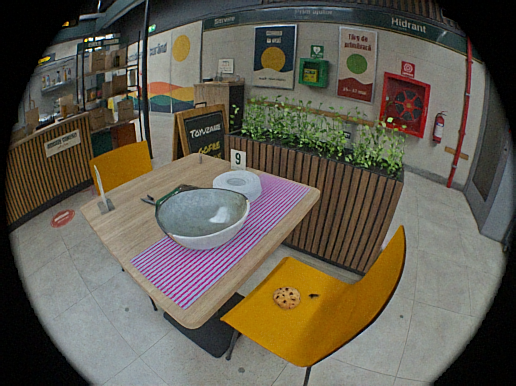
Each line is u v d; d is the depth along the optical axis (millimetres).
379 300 461
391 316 1110
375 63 2800
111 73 6840
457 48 1869
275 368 888
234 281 510
